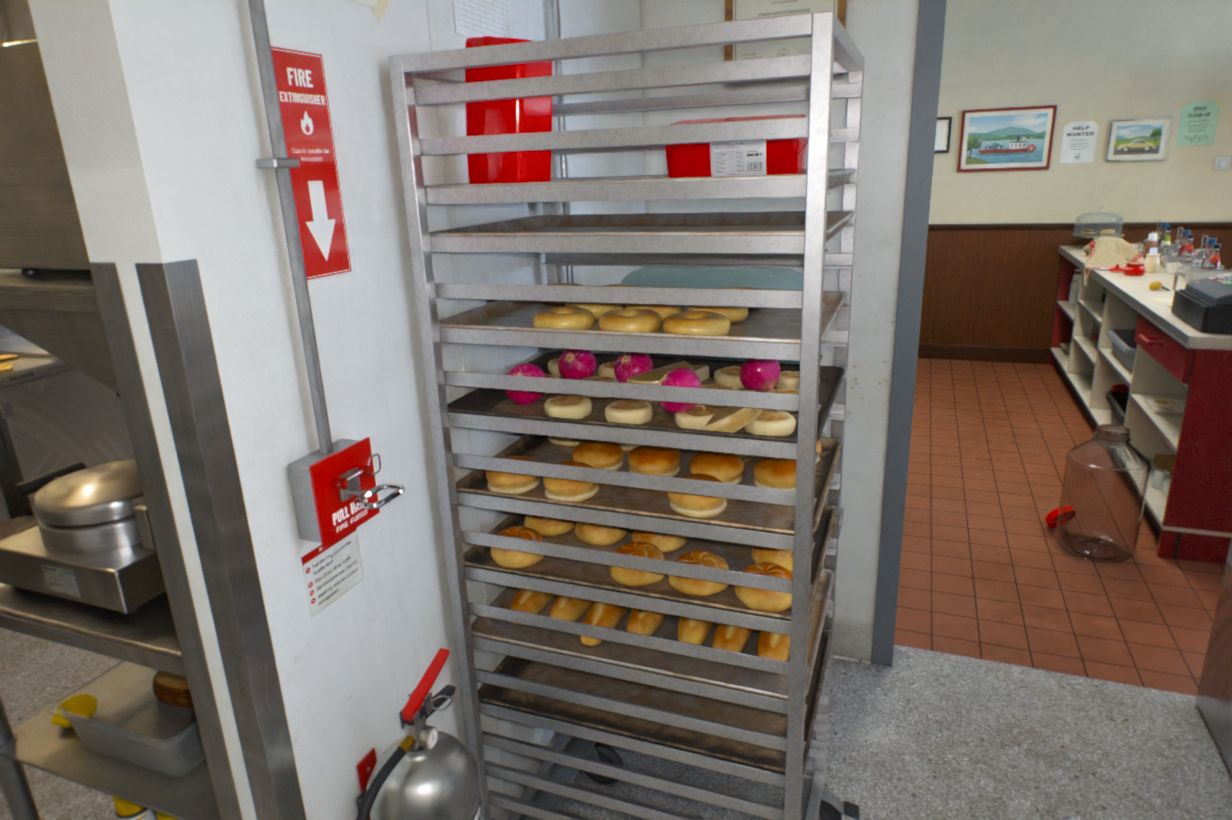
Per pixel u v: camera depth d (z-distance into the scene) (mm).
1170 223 5489
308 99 1061
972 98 5713
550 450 1659
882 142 2093
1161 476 3401
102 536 1281
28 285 1065
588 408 1373
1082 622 2721
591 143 1131
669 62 2230
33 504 1291
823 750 1838
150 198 858
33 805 1586
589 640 1483
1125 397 4231
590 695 1440
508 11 1537
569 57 1086
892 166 2101
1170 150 5381
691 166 1418
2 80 1043
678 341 1173
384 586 1304
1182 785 2011
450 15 1358
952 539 3342
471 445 1526
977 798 1994
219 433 966
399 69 1179
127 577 1239
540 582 1403
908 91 2036
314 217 1088
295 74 1036
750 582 1249
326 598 1171
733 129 1055
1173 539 3099
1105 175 5558
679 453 1510
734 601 1344
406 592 1364
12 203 1107
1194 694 2343
